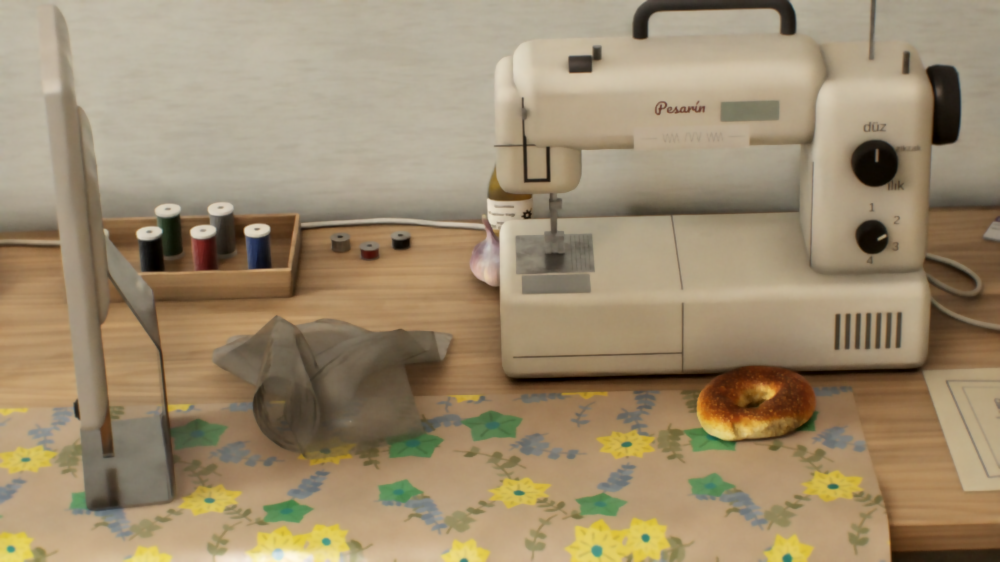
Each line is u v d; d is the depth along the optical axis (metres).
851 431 2.240
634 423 2.263
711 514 2.119
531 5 2.556
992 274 2.504
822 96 2.240
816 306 2.293
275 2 2.554
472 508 2.139
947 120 2.269
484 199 2.648
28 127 2.613
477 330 2.430
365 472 2.201
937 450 2.208
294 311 2.476
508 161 2.276
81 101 2.600
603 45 2.288
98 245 2.062
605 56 2.264
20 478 2.209
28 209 2.653
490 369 2.361
